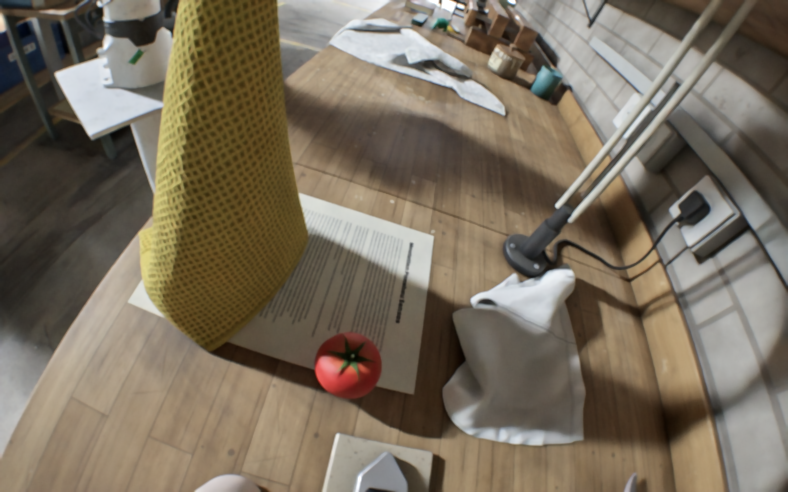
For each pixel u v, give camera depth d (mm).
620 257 544
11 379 679
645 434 326
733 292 325
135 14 423
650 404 357
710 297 359
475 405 275
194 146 175
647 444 317
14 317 791
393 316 337
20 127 1261
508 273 427
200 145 175
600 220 601
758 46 317
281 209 257
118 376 216
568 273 421
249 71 169
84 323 228
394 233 409
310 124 503
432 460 252
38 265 935
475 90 789
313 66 639
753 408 247
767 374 245
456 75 823
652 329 426
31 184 1109
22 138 1227
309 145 469
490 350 312
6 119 1253
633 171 594
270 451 226
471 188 521
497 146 644
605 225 596
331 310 320
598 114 767
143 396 215
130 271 273
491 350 313
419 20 1078
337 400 269
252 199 216
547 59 1154
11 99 1138
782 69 278
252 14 151
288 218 273
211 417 226
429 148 557
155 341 246
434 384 304
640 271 488
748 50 336
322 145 477
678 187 467
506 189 552
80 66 514
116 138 1451
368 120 558
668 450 318
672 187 481
